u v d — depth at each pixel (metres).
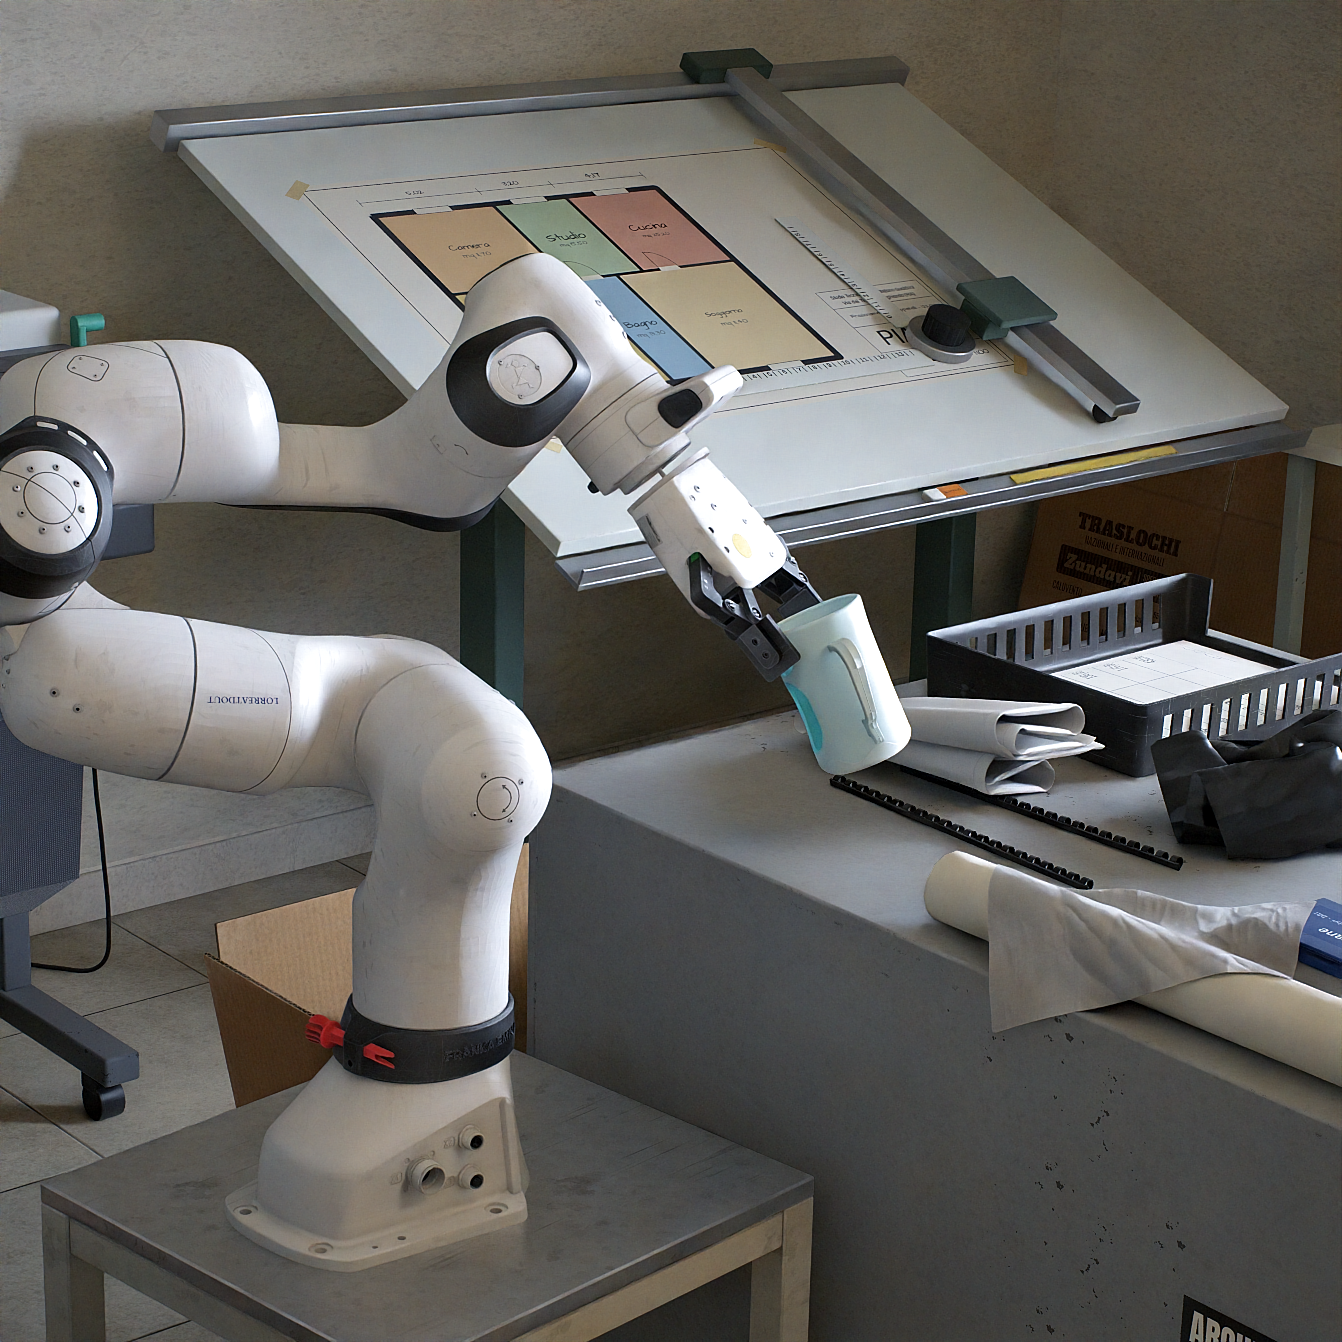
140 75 4.346
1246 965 2.096
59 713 2.049
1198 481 5.301
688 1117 2.507
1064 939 2.181
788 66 4.880
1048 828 2.497
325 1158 2.196
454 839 2.113
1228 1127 2.062
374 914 2.204
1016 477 4.182
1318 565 5.112
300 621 4.738
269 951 3.056
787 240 4.473
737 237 4.438
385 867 2.175
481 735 2.101
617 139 4.570
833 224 4.553
